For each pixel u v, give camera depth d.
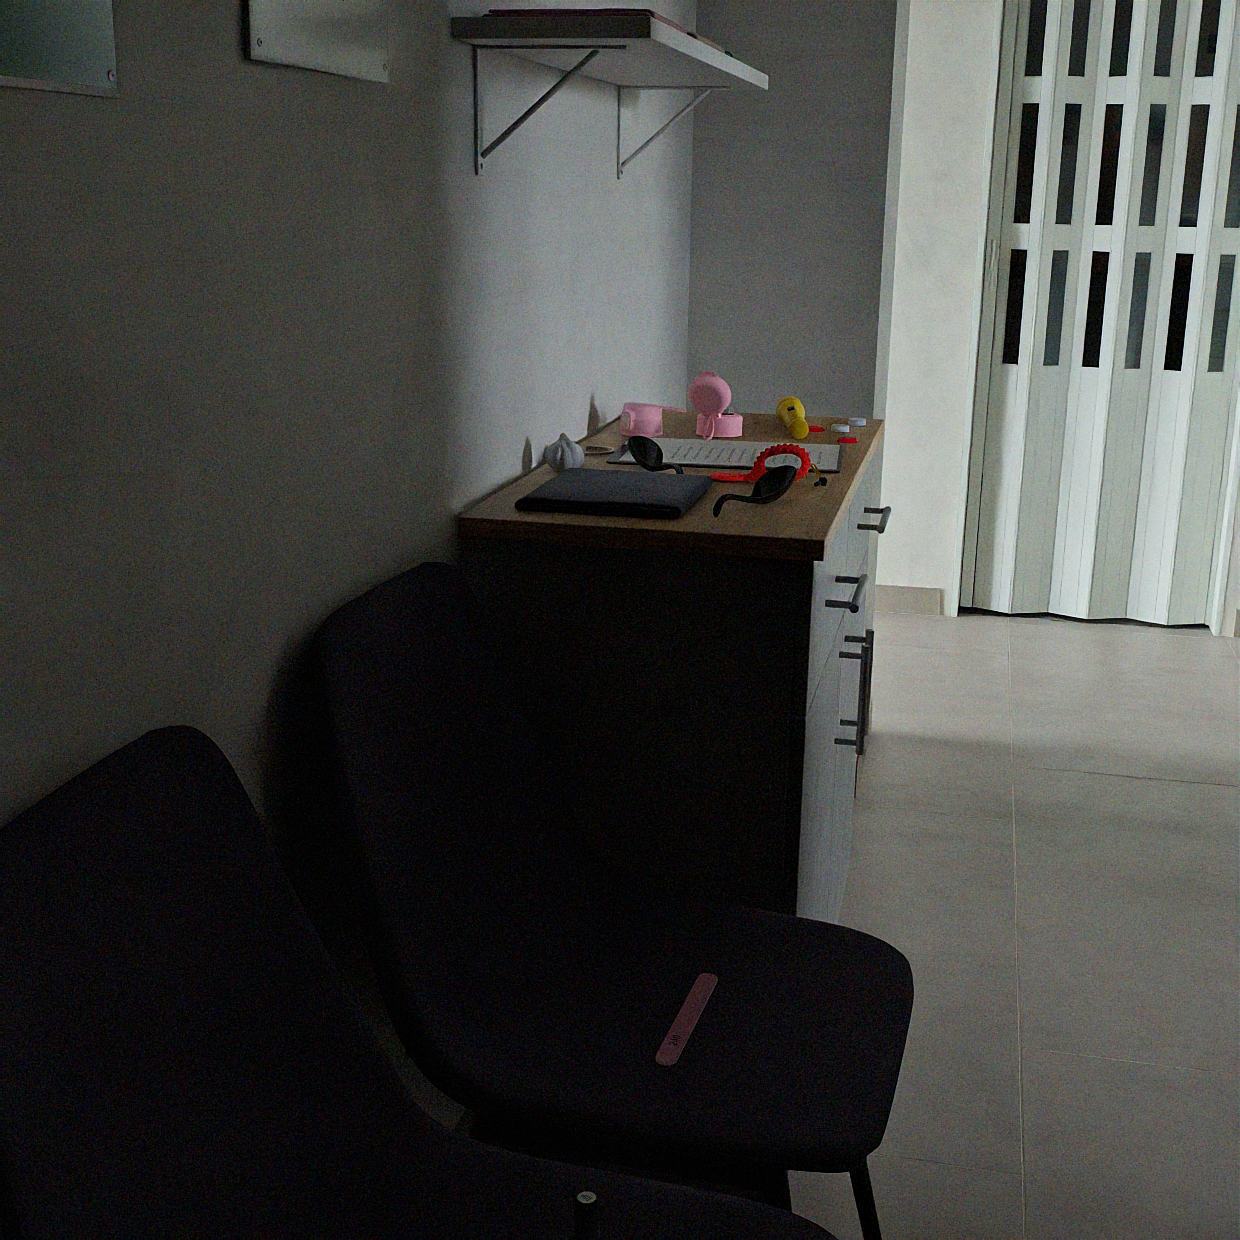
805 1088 1.410
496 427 1.962
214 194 1.209
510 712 1.735
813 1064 1.450
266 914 1.209
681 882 1.871
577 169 2.249
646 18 1.645
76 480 1.053
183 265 1.171
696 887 1.869
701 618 1.781
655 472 2.003
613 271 2.510
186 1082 1.100
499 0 1.849
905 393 4.645
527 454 2.107
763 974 1.617
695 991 1.573
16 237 0.968
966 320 4.553
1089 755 3.622
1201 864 3.043
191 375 1.195
